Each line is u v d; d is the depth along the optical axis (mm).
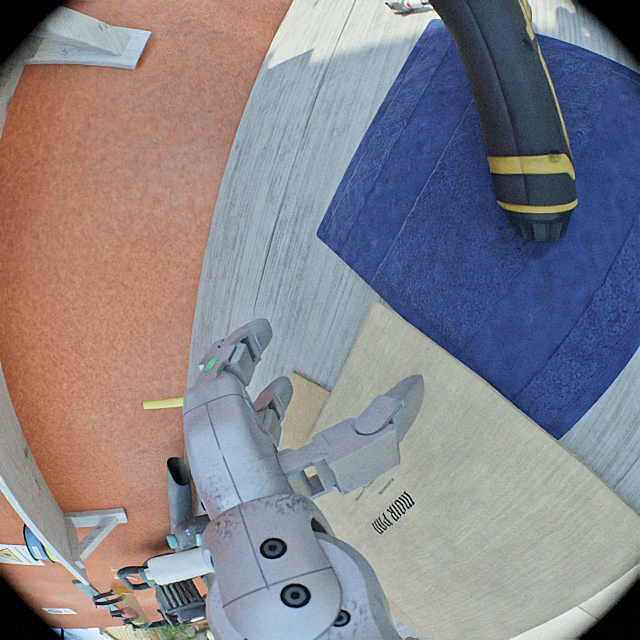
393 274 207
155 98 332
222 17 300
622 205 87
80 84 237
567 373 117
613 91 68
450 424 168
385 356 208
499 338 150
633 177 77
